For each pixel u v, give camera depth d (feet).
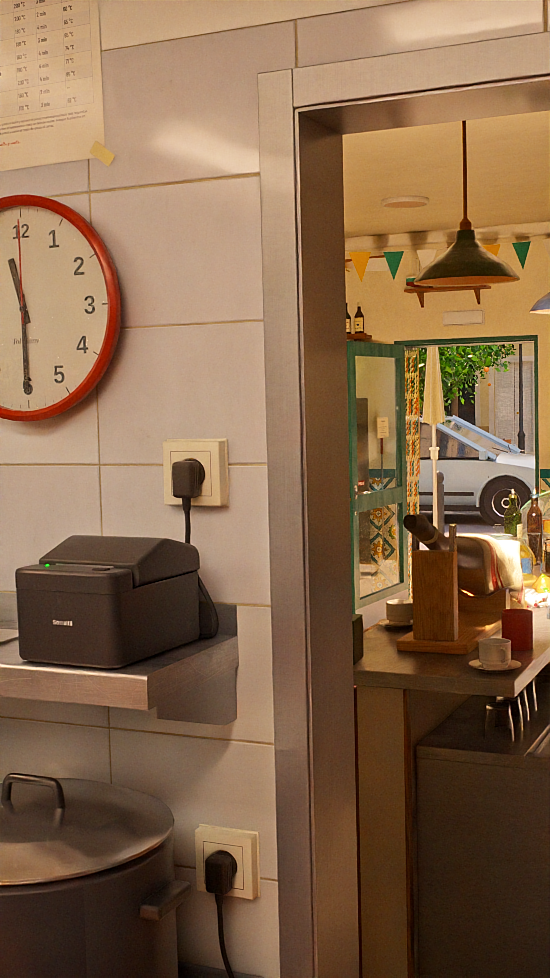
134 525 5.305
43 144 5.332
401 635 11.053
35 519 5.516
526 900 9.469
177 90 5.050
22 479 5.526
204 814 5.279
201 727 5.251
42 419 5.321
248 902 5.225
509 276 10.952
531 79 4.453
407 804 9.624
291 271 4.880
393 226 28.798
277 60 4.859
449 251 11.167
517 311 29.198
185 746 5.289
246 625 5.120
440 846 9.723
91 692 4.541
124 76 5.146
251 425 5.037
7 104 5.393
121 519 5.330
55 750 5.575
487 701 11.073
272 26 4.856
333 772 5.257
